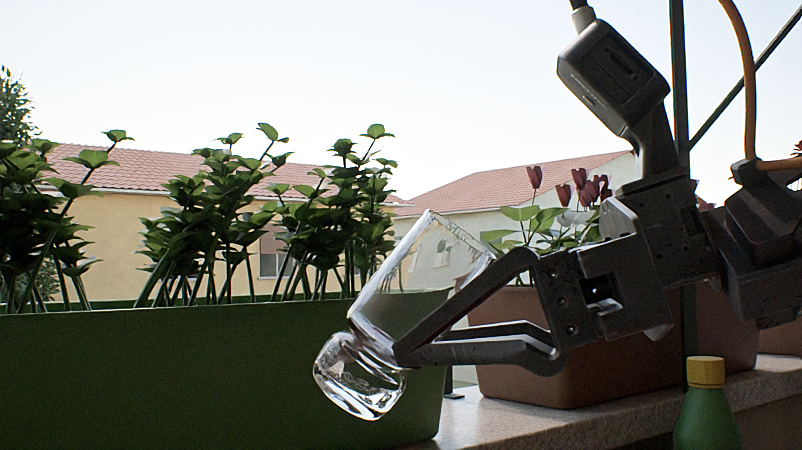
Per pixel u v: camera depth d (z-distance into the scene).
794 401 1.153
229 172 0.652
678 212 0.326
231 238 0.613
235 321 0.574
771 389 1.073
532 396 0.875
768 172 0.319
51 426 0.492
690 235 0.329
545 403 0.861
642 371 0.934
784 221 0.297
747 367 1.115
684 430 0.806
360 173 0.688
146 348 0.530
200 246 0.611
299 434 0.616
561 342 0.298
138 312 0.520
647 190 0.329
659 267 0.326
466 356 0.316
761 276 0.300
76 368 0.500
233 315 0.573
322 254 0.707
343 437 0.644
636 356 0.924
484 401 0.910
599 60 0.328
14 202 0.525
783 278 0.301
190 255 0.616
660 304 0.268
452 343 0.322
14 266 0.547
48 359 0.489
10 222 0.541
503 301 0.900
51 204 0.558
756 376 1.064
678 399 0.913
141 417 0.530
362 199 0.686
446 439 0.715
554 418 0.804
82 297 0.582
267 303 0.585
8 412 0.474
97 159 0.559
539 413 0.832
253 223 0.639
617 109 0.323
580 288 0.298
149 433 0.535
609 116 0.344
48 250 0.567
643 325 0.269
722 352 1.063
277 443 0.603
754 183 0.318
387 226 0.779
